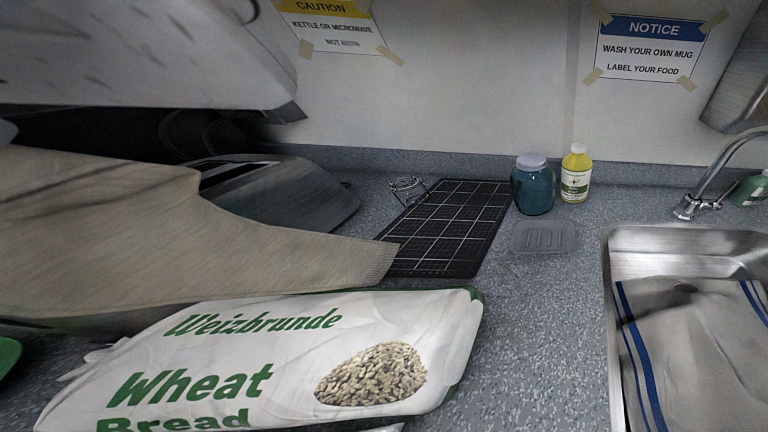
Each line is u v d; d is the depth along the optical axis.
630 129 0.515
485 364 0.259
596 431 0.220
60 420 0.153
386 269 0.306
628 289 0.482
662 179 0.608
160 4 0.062
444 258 0.376
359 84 0.444
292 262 0.199
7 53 0.060
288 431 0.207
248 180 0.303
